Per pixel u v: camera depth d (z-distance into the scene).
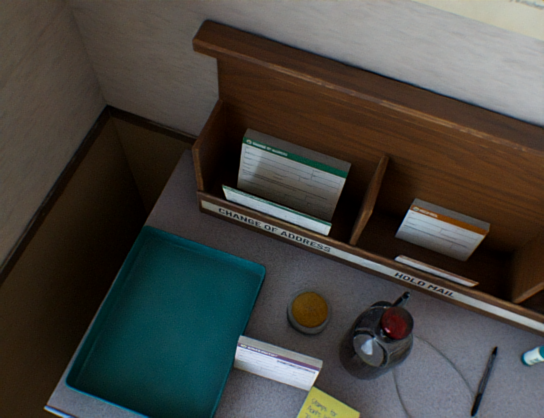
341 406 0.866
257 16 0.721
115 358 0.902
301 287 0.983
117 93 1.025
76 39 0.895
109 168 1.192
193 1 0.740
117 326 0.927
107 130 1.119
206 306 0.952
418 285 0.965
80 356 0.870
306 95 0.808
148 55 0.885
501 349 0.952
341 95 0.722
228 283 0.975
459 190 0.875
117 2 0.799
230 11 0.731
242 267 0.988
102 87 1.026
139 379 0.888
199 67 0.863
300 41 0.732
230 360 0.911
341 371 0.917
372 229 1.013
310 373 0.845
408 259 0.892
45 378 1.250
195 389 0.886
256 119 0.910
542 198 0.816
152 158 1.214
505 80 0.663
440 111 0.704
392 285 0.995
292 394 0.895
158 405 0.871
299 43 0.736
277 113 0.874
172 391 0.883
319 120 0.849
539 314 0.897
